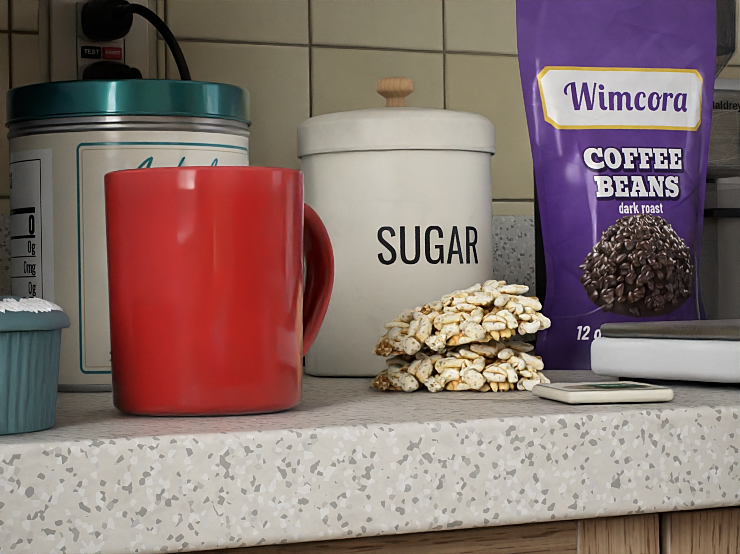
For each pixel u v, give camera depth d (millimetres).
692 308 1071
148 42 1298
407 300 998
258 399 723
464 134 1009
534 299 882
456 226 1007
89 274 910
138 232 722
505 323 851
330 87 1357
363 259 1001
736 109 1189
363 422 679
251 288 721
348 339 1005
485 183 1029
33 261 926
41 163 921
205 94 925
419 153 999
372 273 1000
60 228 915
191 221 715
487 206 1031
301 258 748
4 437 637
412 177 998
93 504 621
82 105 909
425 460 677
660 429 723
